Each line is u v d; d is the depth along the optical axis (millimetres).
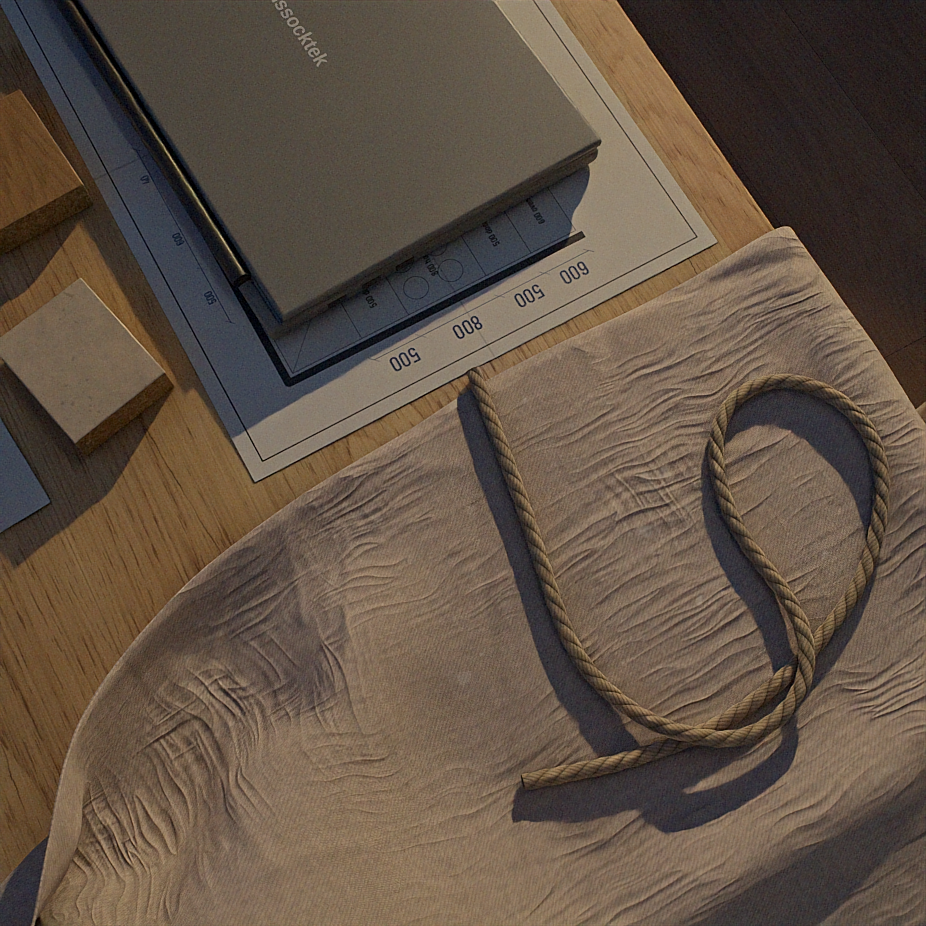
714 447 617
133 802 564
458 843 553
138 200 665
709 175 677
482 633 593
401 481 615
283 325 630
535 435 626
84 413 603
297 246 632
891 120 1563
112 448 621
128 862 548
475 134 655
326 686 561
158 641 569
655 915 543
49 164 647
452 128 656
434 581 599
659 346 642
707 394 635
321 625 581
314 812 516
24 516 607
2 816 564
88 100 684
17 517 606
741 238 665
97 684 584
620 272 657
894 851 562
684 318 648
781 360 640
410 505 612
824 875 554
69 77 689
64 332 617
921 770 565
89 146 675
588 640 593
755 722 582
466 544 607
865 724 579
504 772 573
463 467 619
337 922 491
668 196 672
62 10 679
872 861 560
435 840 550
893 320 1474
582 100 690
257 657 587
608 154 679
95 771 553
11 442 619
